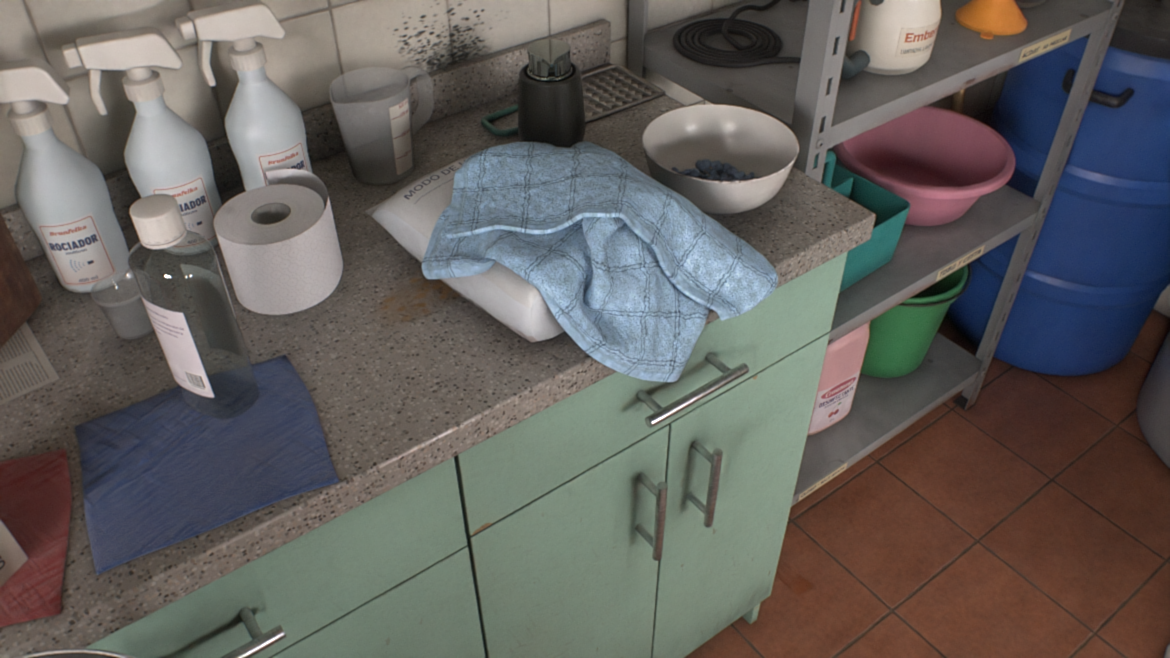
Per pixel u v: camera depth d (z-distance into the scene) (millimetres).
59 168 846
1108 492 1822
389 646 940
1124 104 1622
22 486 730
